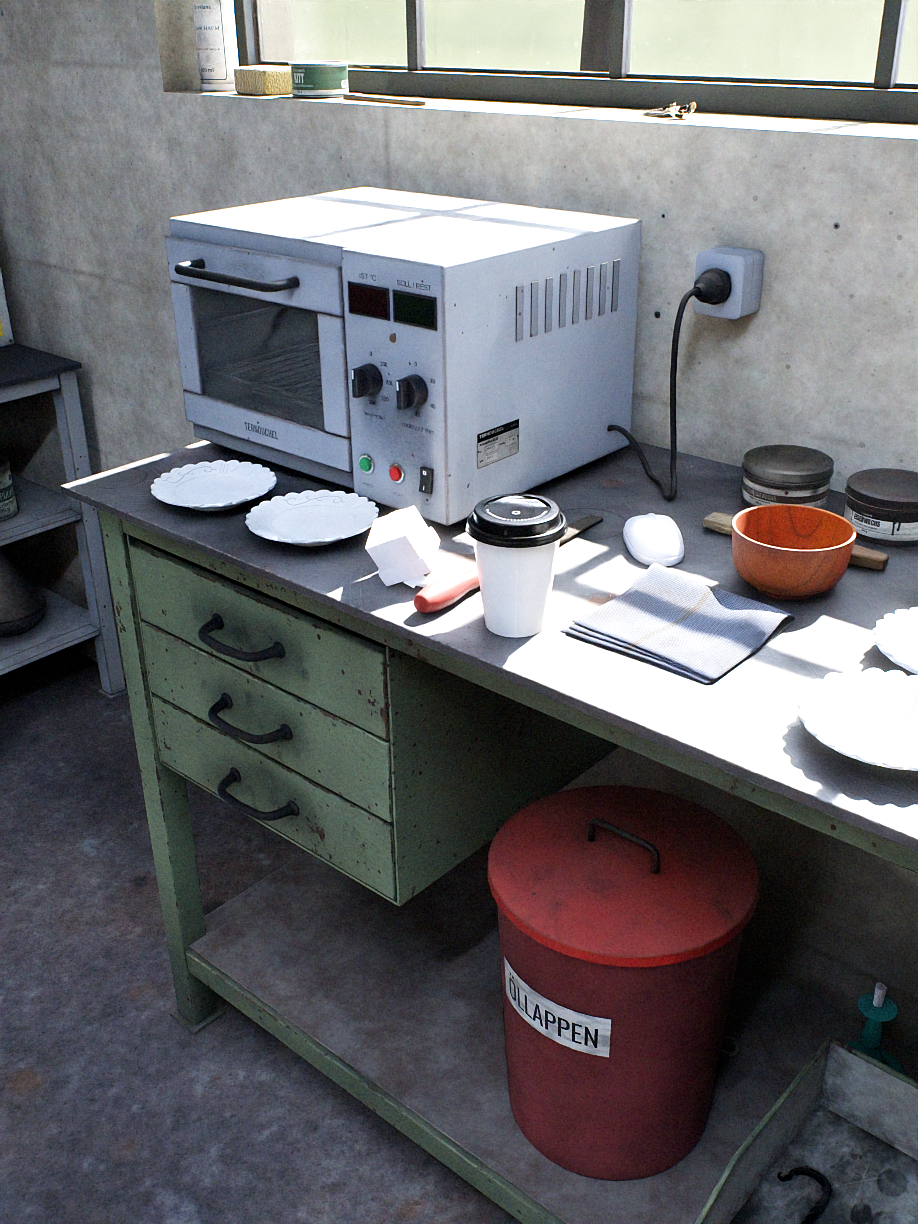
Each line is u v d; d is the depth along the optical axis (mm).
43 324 2592
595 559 1310
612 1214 1433
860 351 1413
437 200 1610
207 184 2078
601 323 1459
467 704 1396
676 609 1188
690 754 989
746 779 959
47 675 2924
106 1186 1664
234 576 1397
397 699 1295
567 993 1336
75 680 2901
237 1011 1948
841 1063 1517
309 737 1411
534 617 1145
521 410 1391
